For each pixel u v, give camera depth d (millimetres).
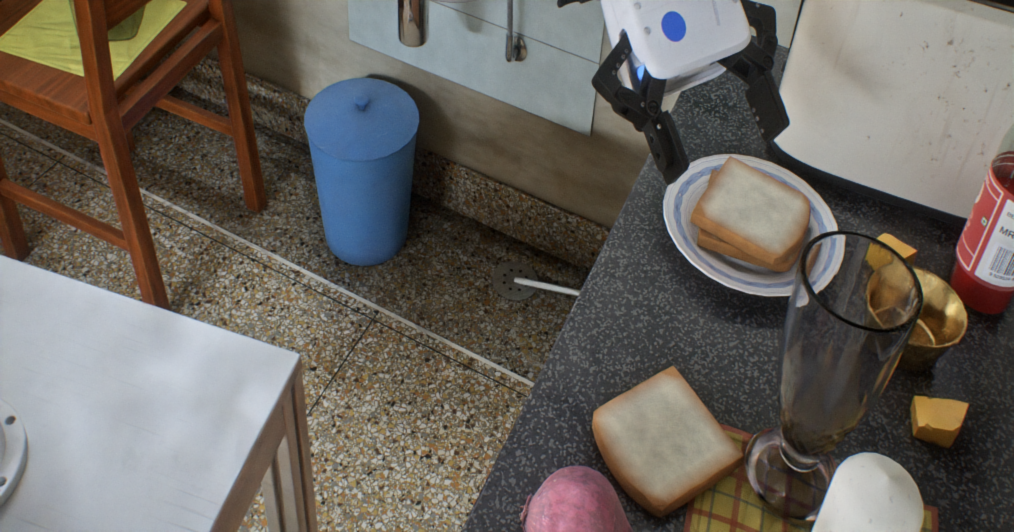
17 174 2260
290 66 2300
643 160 1961
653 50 717
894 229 969
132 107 1758
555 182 2099
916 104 920
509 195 2165
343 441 1832
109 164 1751
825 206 957
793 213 918
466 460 1822
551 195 2123
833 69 938
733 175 948
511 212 2189
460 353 1991
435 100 2141
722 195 928
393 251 2148
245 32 2313
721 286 901
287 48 2274
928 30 883
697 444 766
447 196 2258
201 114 2144
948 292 861
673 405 790
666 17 724
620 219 953
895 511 549
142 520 792
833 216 976
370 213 2036
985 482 776
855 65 925
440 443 1843
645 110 713
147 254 1874
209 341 919
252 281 2086
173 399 872
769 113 748
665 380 807
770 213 916
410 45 1743
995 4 879
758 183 943
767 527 735
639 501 736
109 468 822
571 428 784
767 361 844
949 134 922
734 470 767
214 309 2027
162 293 1944
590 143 2002
